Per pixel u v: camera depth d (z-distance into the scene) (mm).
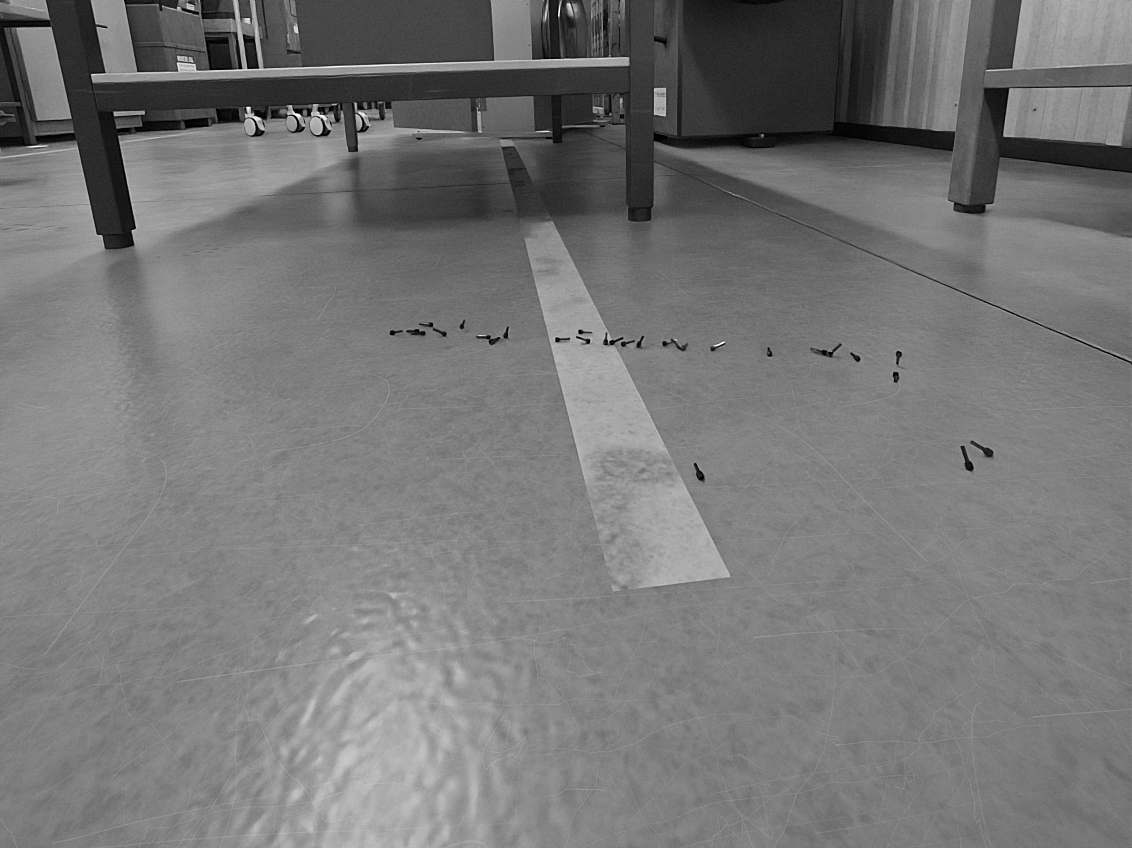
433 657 223
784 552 268
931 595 243
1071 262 668
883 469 323
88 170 846
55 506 314
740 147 1995
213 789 183
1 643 236
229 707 207
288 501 313
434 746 192
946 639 224
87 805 180
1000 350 459
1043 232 800
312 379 449
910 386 410
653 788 179
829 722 196
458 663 220
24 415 409
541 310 576
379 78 856
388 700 208
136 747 196
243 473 337
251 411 405
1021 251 716
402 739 195
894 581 250
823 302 572
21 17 3039
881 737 191
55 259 825
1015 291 584
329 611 245
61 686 217
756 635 228
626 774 183
